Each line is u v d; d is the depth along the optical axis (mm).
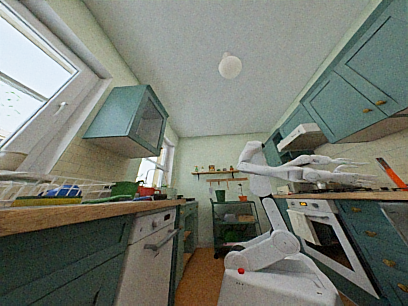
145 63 1400
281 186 2105
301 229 1070
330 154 1467
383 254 624
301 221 1063
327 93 1099
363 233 705
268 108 2205
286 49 1318
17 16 696
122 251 395
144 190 729
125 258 403
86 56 1001
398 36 665
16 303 190
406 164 886
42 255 228
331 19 1104
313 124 1239
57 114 779
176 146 2882
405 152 885
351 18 1102
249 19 1083
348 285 815
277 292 586
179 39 1201
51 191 406
